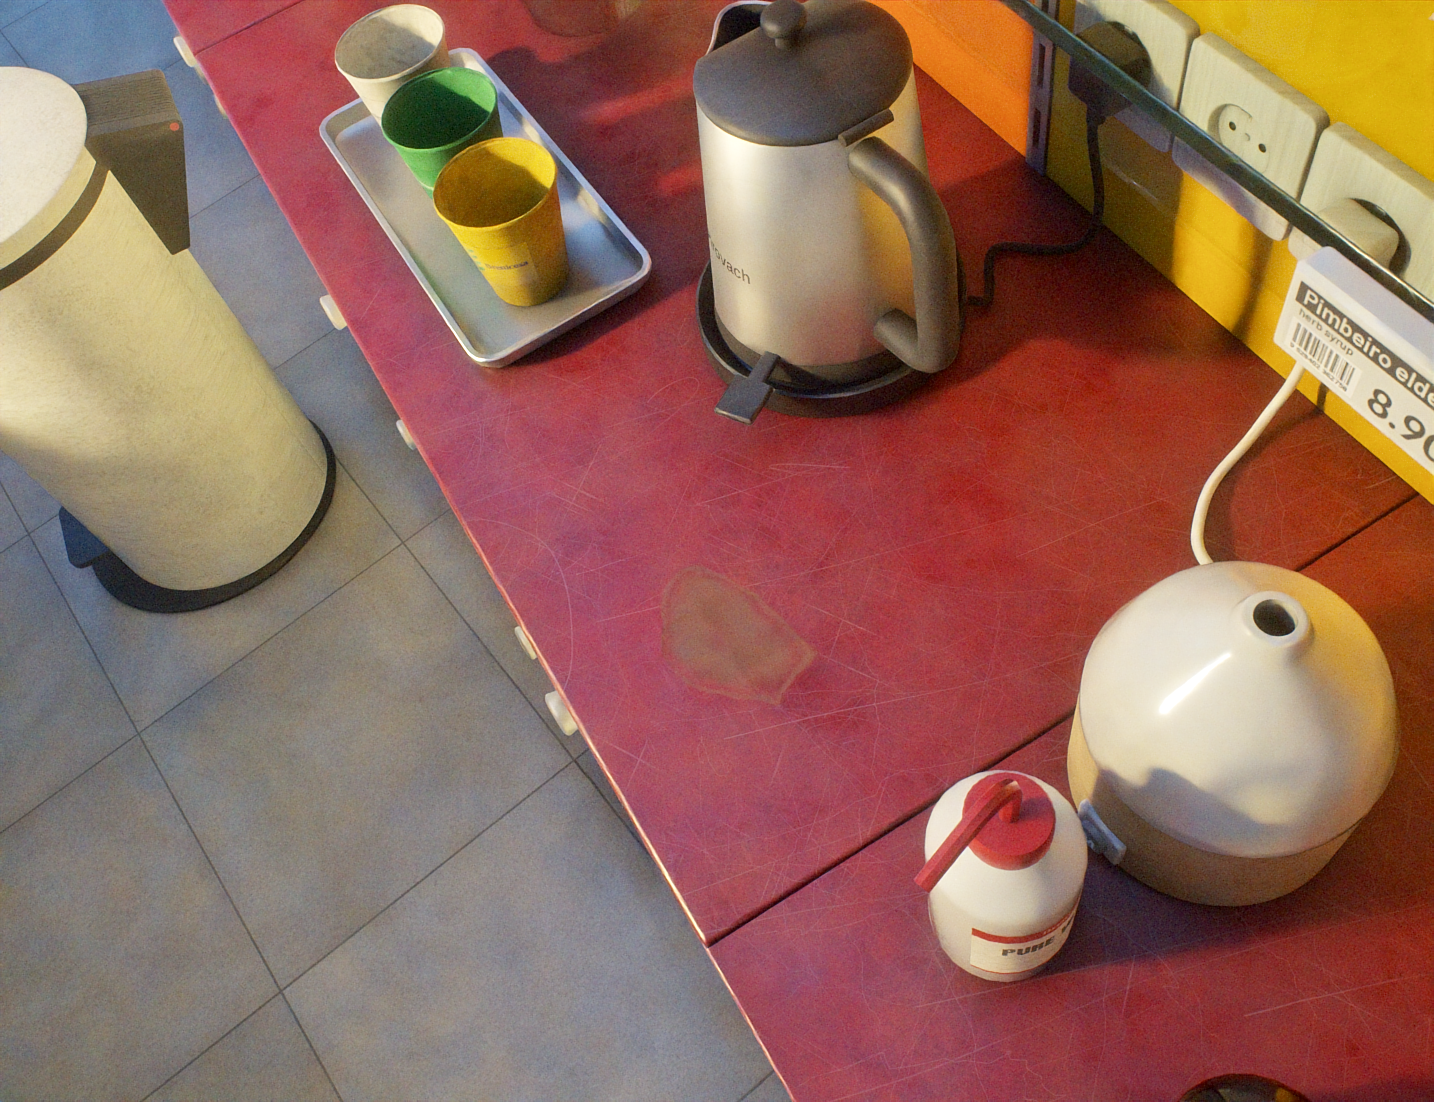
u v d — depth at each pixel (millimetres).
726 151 667
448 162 832
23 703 1876
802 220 679
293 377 2126
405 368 871
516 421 830
